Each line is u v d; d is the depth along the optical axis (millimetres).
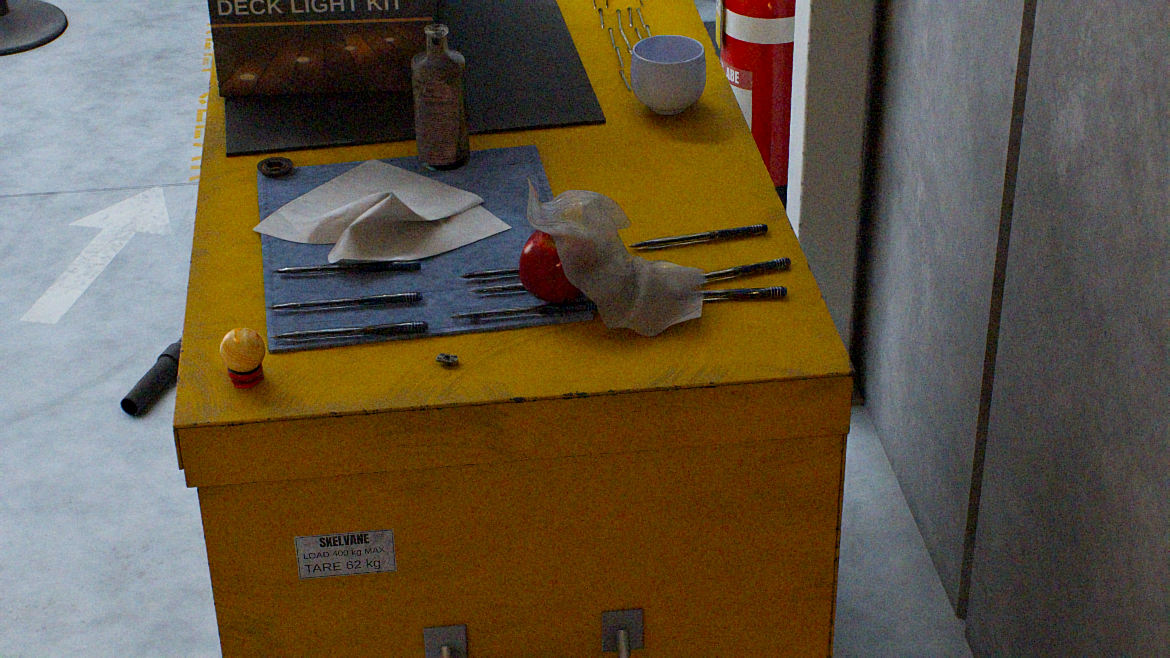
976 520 2692
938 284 2755
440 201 2007
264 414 1693
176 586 2878
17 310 3558
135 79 4415
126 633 2790
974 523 2697
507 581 1823
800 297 1848
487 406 1709
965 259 2614
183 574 2902
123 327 3502
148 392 3268
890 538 2951
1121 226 2044
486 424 1719
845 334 3215
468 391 1719
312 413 1693
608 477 1773
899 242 2951
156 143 4135
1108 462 2135
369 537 1776
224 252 1938
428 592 1818
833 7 2903
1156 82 1922
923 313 2846
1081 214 2160
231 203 2026
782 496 1809
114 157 4082
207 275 1899
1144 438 2025
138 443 3193
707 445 1768
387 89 2241
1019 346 2413
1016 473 2464
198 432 1687
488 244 1936
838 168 3048
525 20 2415
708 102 2218
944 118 2662
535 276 1795
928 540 2915
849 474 3091
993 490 2568
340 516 1760
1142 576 2060
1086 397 2188
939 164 2704
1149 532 2031
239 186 2058
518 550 1805
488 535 1791
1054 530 2334
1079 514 2241
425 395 1715
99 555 2943
